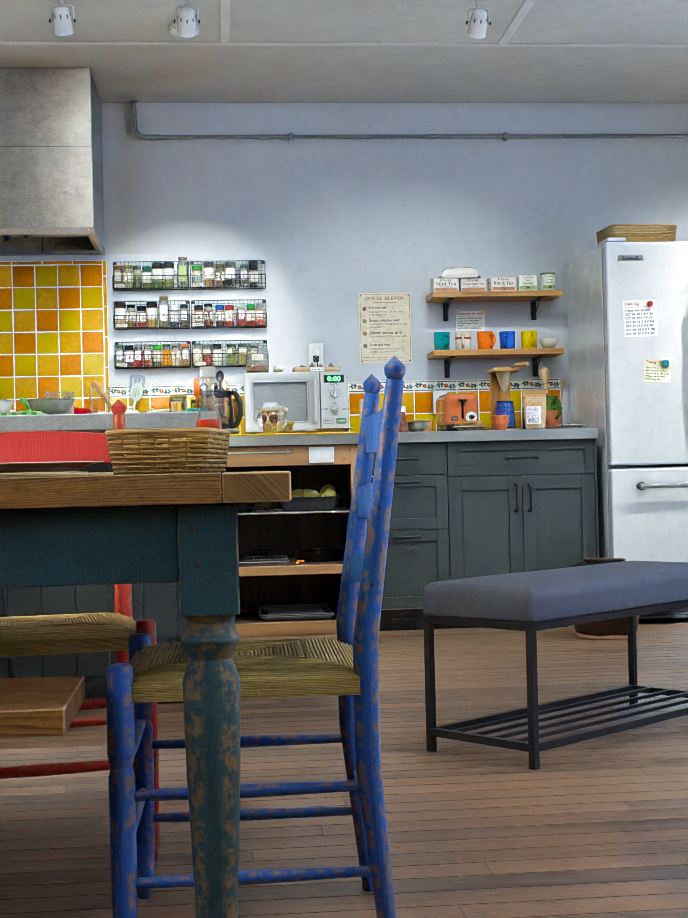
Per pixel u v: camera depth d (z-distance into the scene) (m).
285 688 2.100
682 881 2.498
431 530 6.450
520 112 7.196
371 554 2.110
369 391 2.504
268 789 2.100
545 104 7.209
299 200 7.086
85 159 6.376
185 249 7.030
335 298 7.098
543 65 6.534
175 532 1.863
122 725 2.067
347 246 7.106
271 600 7.038
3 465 2.501
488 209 7.175
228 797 1.860
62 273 6.963
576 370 7.024
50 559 1.848
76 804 3.197
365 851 2.485
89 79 6.383
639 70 6.655
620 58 6.451
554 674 5.013
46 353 6.952
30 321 6.946
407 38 6.075
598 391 6.626
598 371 6.618
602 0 5.639
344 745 2.490
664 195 7.262
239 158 7.060
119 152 7.005
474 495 6.477
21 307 6.942
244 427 6.868
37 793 3.318
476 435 6.448
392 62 6.428
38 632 2.703
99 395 6.973
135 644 2.467
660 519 6.458
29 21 5.728
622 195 7.241
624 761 3.518
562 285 7.207
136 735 2.308
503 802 3.119
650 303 6.439
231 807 1.864
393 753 3.686
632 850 2.707
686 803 3.069
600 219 7.229
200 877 1.862
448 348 6.971
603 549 6.603
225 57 6.289
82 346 6.968
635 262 6.459
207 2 5.549
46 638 2.680
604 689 4.652
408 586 6.445
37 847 2.833
